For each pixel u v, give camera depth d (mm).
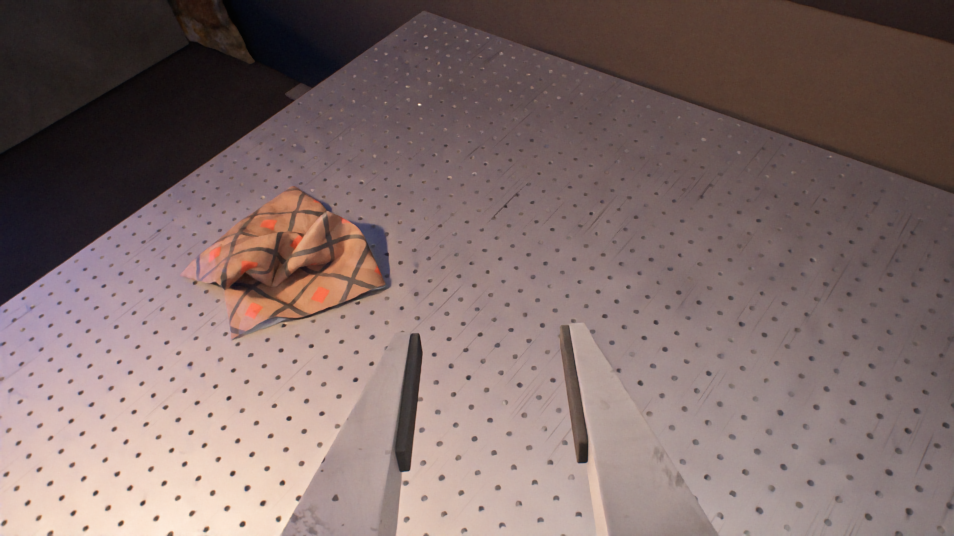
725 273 749
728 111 1293
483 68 1062
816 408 642
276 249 788
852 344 675
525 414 669
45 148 2402
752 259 758
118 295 832
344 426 119
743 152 871
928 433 609
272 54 2469
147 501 651
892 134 1108
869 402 634
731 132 899
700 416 644
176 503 646
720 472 607
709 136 899
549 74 1030
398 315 763
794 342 684
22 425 724
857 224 774
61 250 2046
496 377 696
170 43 2685
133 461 681
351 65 1109
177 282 835
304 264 791
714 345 692
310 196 910
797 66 1139
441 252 818
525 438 649
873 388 642
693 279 749
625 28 1325
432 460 645
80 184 2245
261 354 749
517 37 1546
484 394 685
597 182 868
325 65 2254
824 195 808
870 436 618
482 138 949
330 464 112
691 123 920
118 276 853
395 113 1010
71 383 752
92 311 819
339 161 952
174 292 824
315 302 777
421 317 757
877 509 572
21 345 797
